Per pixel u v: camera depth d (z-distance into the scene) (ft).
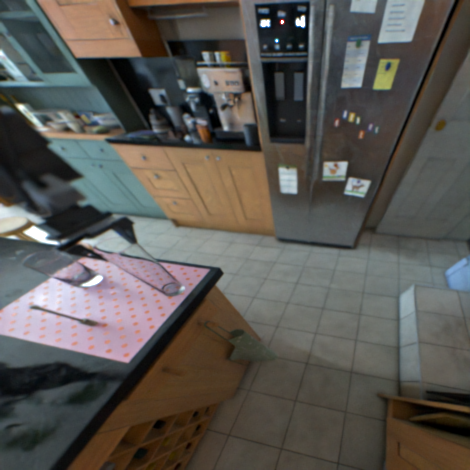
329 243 6.197
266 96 3.255
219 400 3.020
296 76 3.071
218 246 6.616
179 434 2.308
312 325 4.639
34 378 1.148
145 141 4.496
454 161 4.590
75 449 0.983
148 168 5.208
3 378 1.149
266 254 6.328
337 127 3.414
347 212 4.989
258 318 4.774
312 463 3.062
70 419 1.016
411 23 2.345
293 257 6.223
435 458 1.906
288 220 5.629
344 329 4.564
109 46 3.638
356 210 4.883
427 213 5.922
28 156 0.711
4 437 0.969
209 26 3.659
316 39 2.590
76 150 5.477
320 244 6.503
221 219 6.476
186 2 3.159
